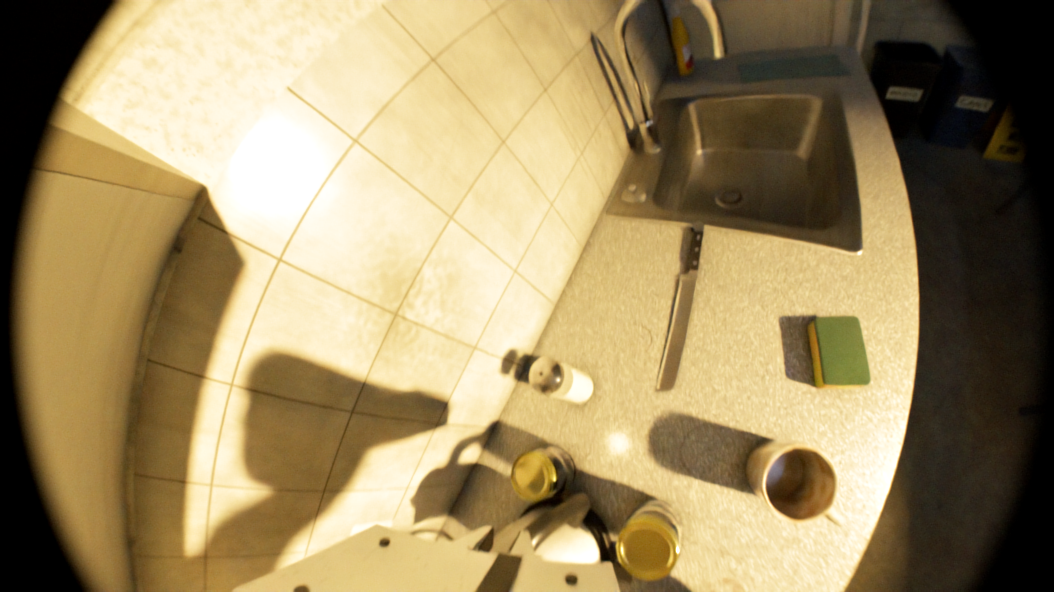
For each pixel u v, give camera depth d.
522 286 0.451
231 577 0.159
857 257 0.230
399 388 0.328
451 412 0.410
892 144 0.203
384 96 0.205
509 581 0.076
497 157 0.334
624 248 0.496
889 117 0.575
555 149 0.409
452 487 0.463
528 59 0.306
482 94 0.282
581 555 0.254
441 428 0.403
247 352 0.179
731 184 0.558
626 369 0.403
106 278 0.051
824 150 0.323
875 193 0.222
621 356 0.417
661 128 0.561
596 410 0.404
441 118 0.259
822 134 0.331
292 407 0.223
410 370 0.334
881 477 0.140
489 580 0.076
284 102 0.142
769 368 0.275
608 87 0.459
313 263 0.213
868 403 0.179
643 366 0.388
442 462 0.425
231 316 0.163
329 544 0.278
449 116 0.264
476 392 0.441
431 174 0.277
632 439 0.352
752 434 0.259
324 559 0.068
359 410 0.289
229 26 0.081
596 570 0.086
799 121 0.390
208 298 0.143
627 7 0.271
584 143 0.458
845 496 0.160
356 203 0.227
